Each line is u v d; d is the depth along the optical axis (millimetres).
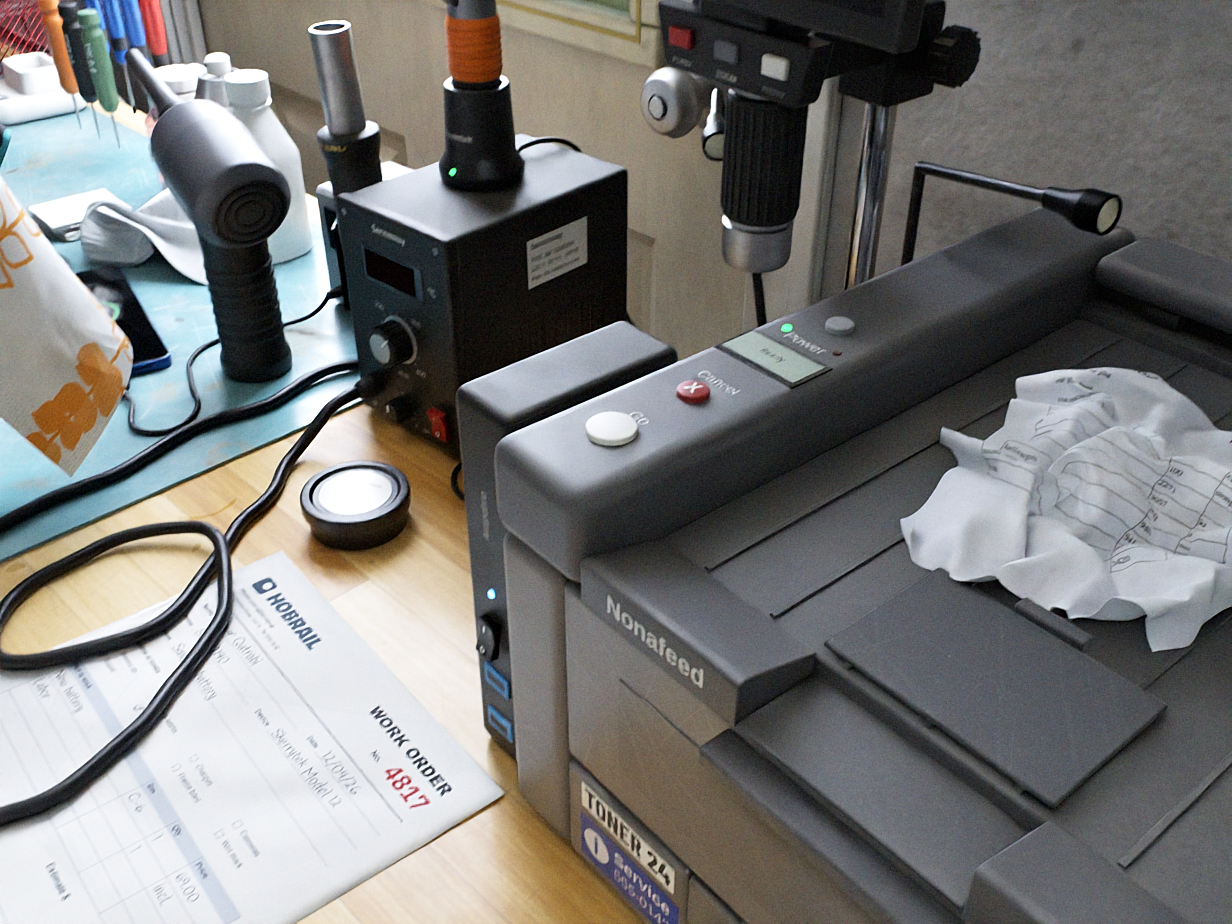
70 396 631
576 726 441
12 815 507
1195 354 508
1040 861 299
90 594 631
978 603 378
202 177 705
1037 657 358
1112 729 335
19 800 520
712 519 420
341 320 876
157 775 531
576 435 409
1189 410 458
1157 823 312
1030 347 521
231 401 784
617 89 1032
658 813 415
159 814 514
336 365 807
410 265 673
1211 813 316
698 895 414
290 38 1375
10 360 599
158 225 943
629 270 1122
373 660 590
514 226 679
